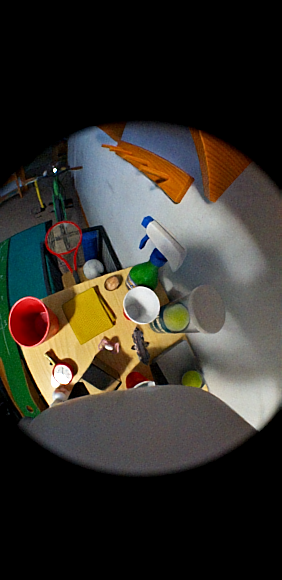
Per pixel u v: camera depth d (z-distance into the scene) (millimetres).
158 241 171
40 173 1497
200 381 265
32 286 992
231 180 99
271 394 121
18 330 176
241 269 168
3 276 872
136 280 279
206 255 225
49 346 247
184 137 96
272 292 125
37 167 1557
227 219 152
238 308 197
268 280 127
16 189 997
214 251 205
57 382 225
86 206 1102
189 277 295
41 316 254
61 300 290
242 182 91
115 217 545
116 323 320
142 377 239
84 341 266
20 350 784
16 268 958
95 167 499
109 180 432
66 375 226
